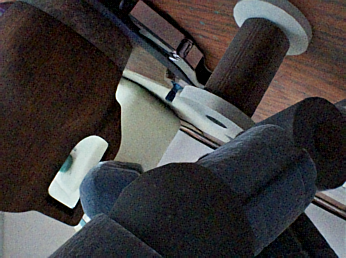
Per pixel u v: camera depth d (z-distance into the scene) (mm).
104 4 144
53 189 422
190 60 163
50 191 428
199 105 87
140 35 161
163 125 459
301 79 128
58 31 190
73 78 198
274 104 181
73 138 230
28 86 184
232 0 103
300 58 112
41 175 221
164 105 458
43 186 232
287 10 84
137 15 143
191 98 86
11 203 207
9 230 1095
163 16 153
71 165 411
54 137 212
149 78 348
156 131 453
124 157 426
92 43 204
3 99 183
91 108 220
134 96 404
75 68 198
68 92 199
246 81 88
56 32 189
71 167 409
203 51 169
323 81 116
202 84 191
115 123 254
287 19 86
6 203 204
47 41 186
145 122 430
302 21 85
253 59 88
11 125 189
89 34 201
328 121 51
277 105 179
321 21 83
